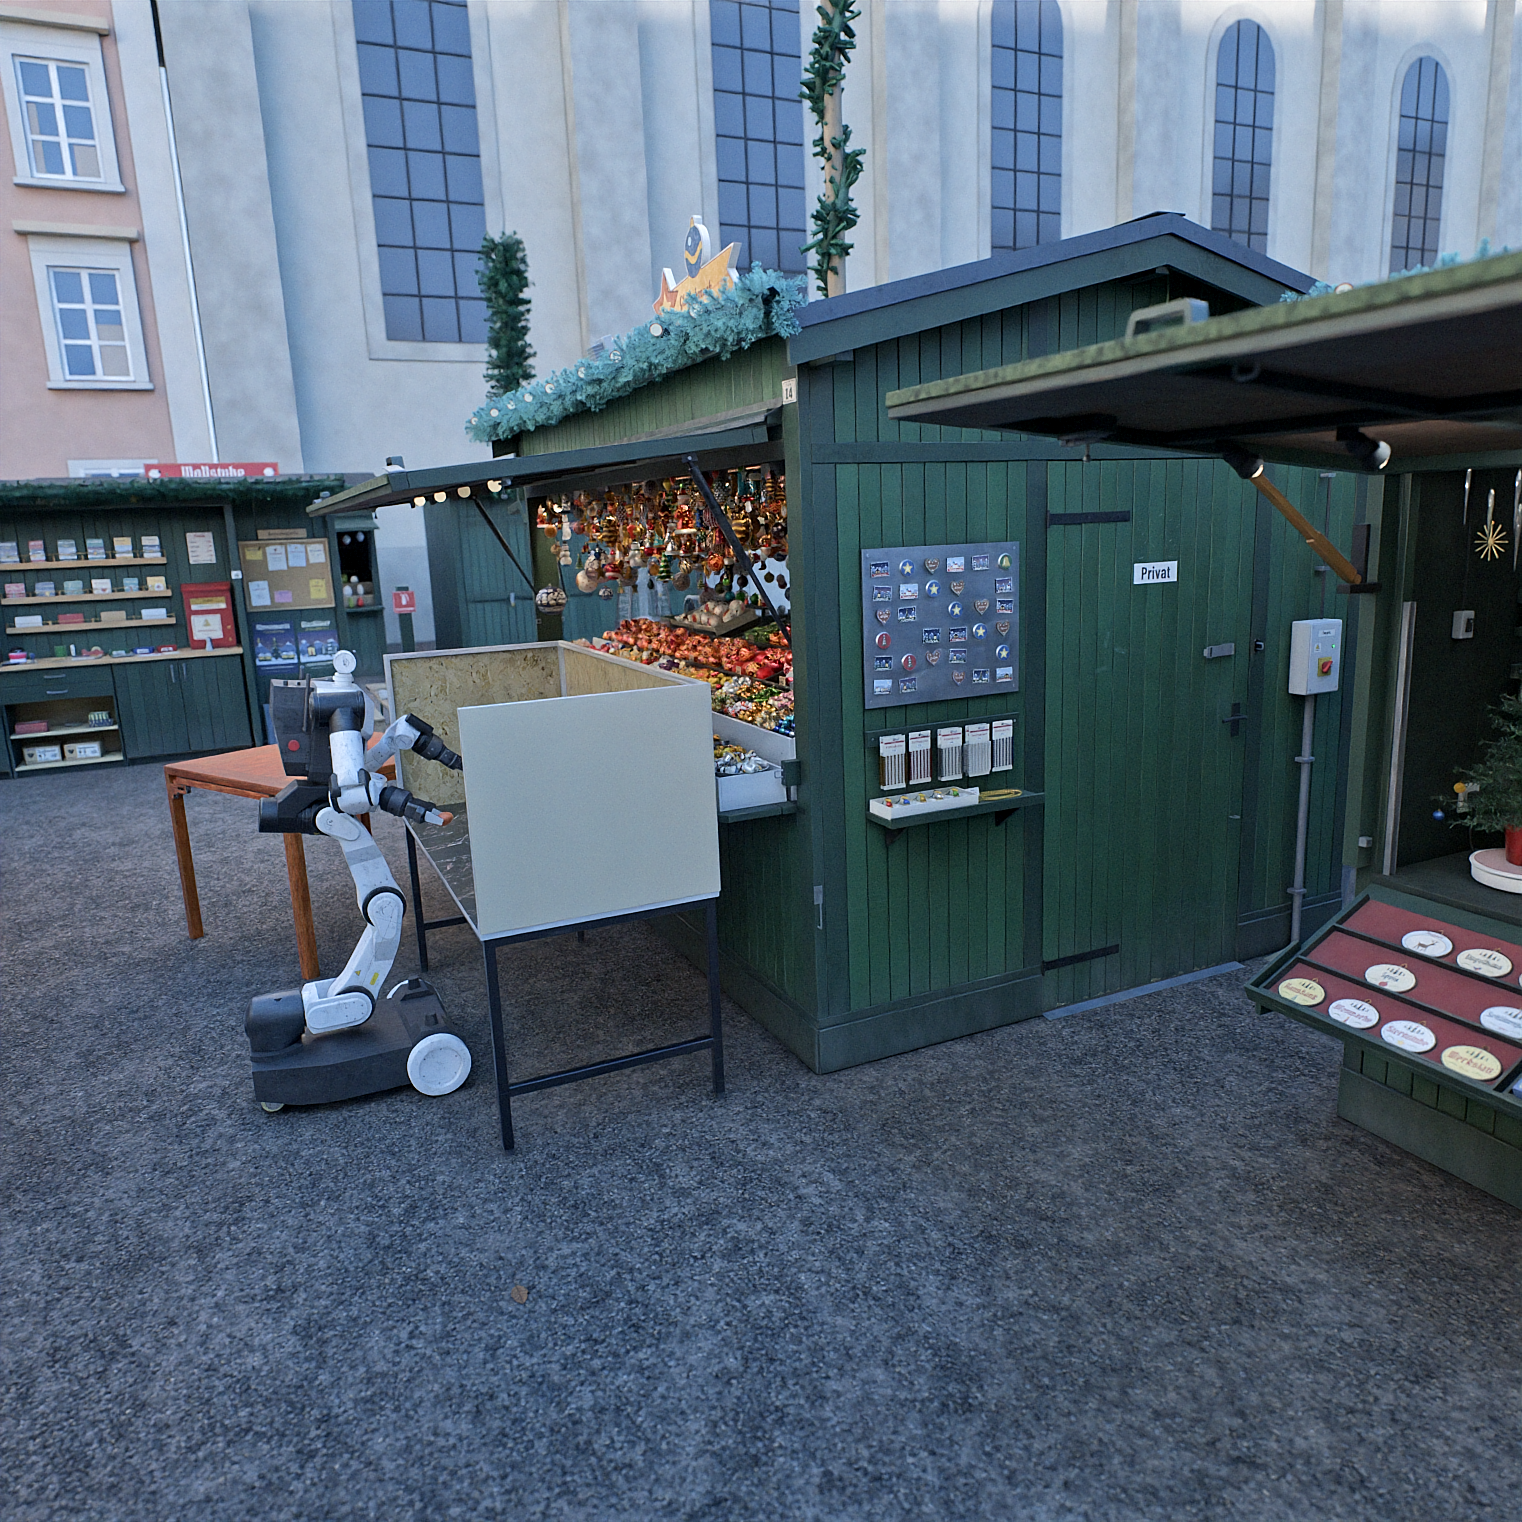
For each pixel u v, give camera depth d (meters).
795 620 3.513
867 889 3.734
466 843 4.132
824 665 3.511
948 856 3.852
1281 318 1.413
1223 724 4.306
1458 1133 3.040
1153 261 3.572
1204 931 4.451
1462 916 2.903
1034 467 3.726
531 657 4.790
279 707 3.482
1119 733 4.086
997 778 3.884
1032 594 3.810
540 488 6.097
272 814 3.565
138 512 9.639
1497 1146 2.944
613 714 3.240
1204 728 4.264
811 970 3.724
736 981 4.325
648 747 3.304
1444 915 2.932
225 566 9.998
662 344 3.634
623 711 3.252
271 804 3.575
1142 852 4.235
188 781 5.030
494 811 3.139
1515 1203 2.919
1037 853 4.012
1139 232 3.516
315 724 3.404
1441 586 3.130
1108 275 3.507
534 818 3.192
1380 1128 3.258
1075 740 4.003
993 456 3.646
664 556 4.664
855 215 6.509
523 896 3.217
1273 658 4.365
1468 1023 2.586
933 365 3.502
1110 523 3.904
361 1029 3.855
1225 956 4.530
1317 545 2.869
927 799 3.652
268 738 10.197
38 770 9.246
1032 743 3.918
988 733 3.766
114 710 9.756
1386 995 2.777
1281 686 4.409
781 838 3.820
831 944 3.698
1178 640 4.133
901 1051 3.884
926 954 3.878
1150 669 4.098
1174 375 1.656
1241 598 4.234
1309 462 2.738
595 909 3.318
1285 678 4.411
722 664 4.955
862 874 3.707
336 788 3.361
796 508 3.413
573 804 3.234
